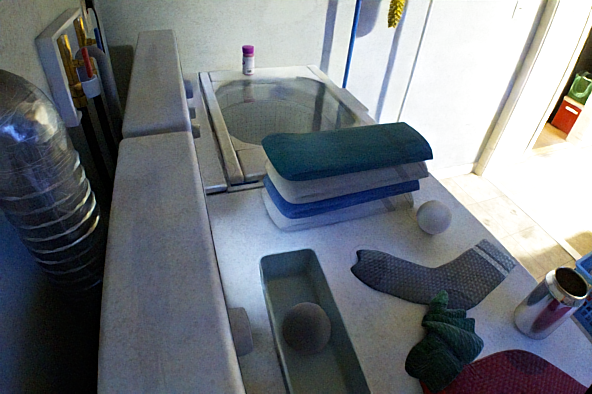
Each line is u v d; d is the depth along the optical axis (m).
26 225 0.326
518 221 1.986
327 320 0.421
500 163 2.464
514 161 2.527
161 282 0.329
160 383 0.251
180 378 0.256
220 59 1.290
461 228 0.653
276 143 0.553
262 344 0.445
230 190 0.730
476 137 2.169
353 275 0.548
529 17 1.684
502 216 2.017
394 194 0.653
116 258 0.347
